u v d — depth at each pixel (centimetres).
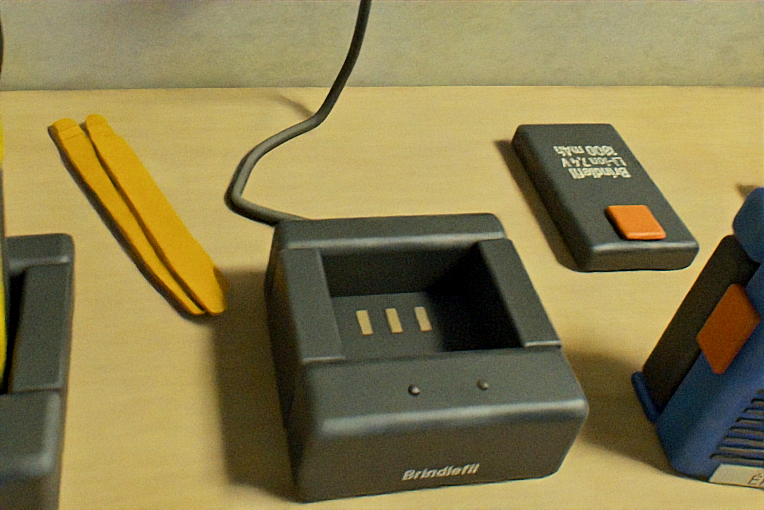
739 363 27.3
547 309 35.5
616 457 30.8
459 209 39.5
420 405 26.7
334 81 42.3
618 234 37.4
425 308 33.2
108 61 42.6
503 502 28.9
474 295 32.7
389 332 32.1
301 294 29.3
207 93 43.8
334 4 43.1
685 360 30.3
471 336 32.5
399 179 40.5
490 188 40.9
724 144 46.5
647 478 30.4
